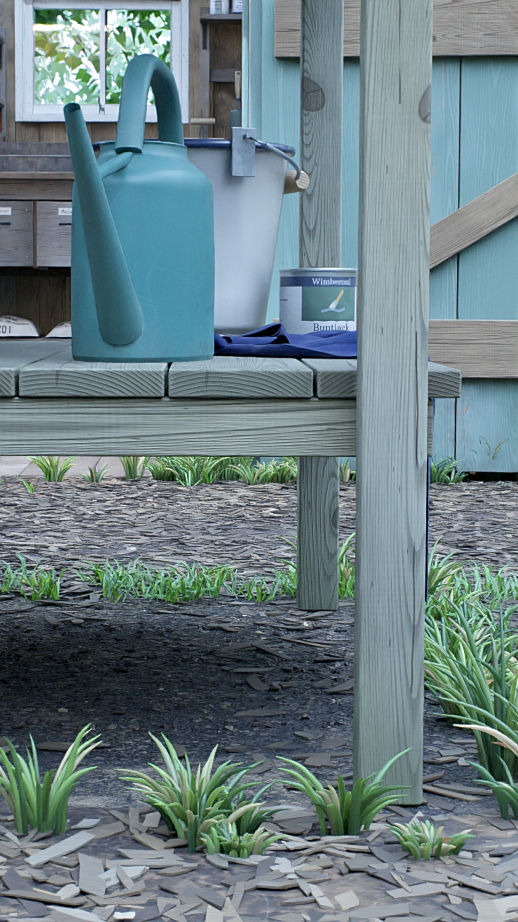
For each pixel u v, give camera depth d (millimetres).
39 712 1575
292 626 1975
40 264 8031
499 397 3523
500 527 2855
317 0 2017
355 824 1210
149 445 1300
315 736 1485
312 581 2073
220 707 1596
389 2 1232
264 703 1614
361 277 1259
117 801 1299
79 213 1420
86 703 1609
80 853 1163
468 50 3450
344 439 1304
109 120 8528
